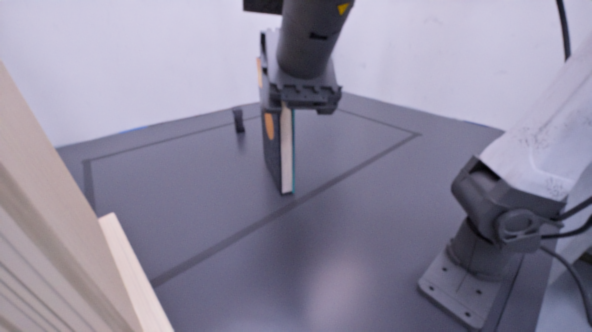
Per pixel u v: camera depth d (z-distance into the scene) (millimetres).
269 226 384
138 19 649
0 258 115
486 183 251
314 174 517
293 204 431
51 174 196
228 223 390
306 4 170
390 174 516
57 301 141
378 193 458
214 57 827
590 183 966
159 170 534
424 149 619
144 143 658
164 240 359
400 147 630
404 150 614
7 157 114
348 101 1011
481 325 245
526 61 644
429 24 799
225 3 778
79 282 147
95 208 422
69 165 555
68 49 587
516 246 243
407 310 269
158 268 317
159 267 319
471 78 755
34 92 578
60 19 559
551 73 612
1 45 515
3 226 112
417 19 815
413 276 306
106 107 686
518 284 297
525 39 633
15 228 115
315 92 242
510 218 225
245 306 274
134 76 701
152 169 538
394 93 965
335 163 558
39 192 136
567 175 208
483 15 680
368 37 974
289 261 327
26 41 532
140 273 302
